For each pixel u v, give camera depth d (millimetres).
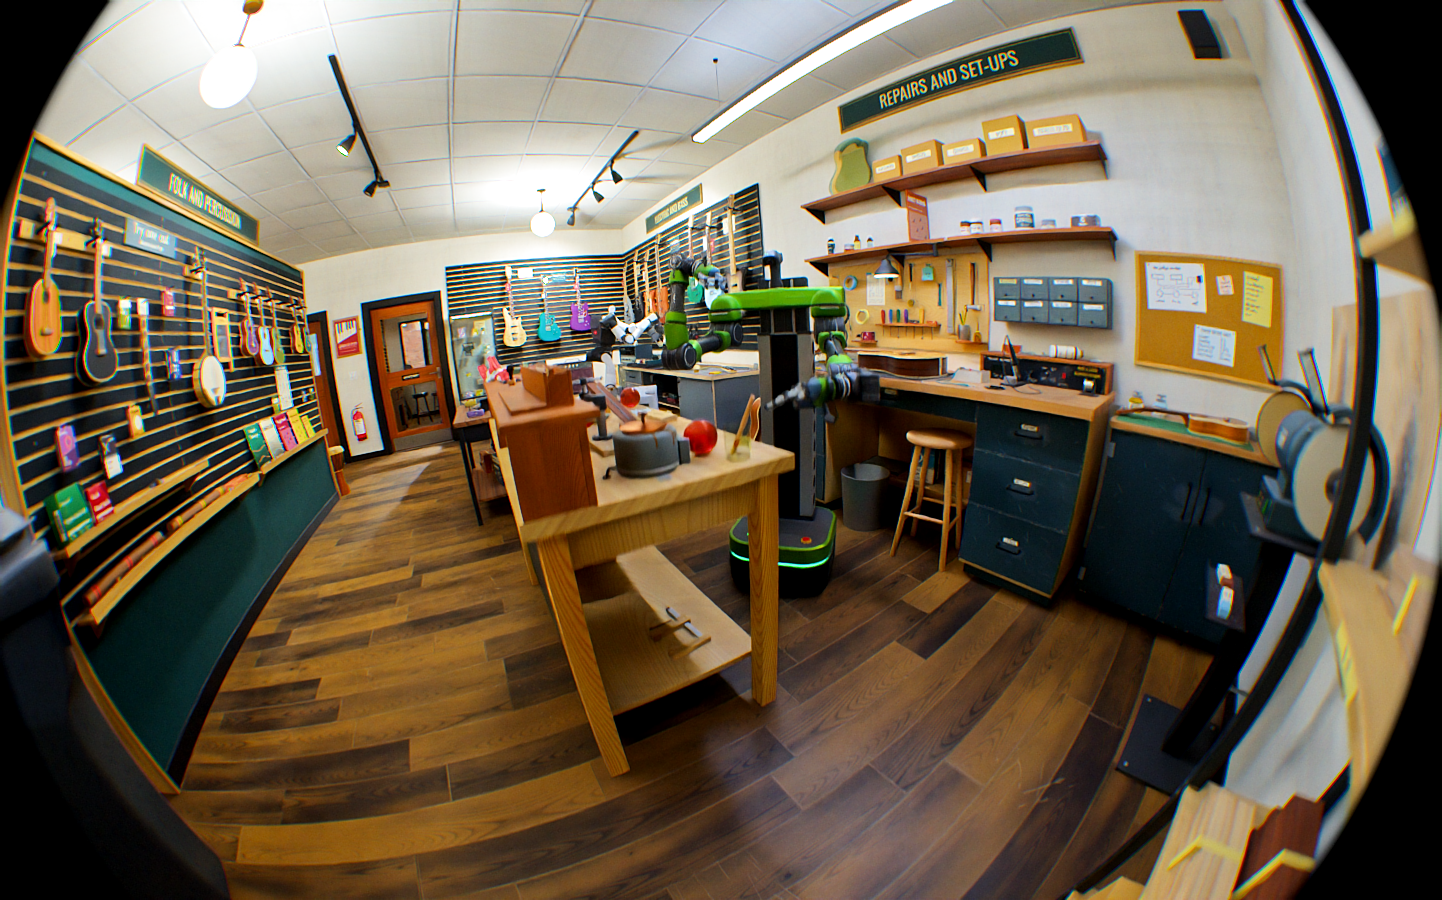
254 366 1941
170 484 881
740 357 4140
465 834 760
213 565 1216
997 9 1102
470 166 2933
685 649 1260
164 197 745
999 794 769
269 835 481
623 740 1157
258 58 707
